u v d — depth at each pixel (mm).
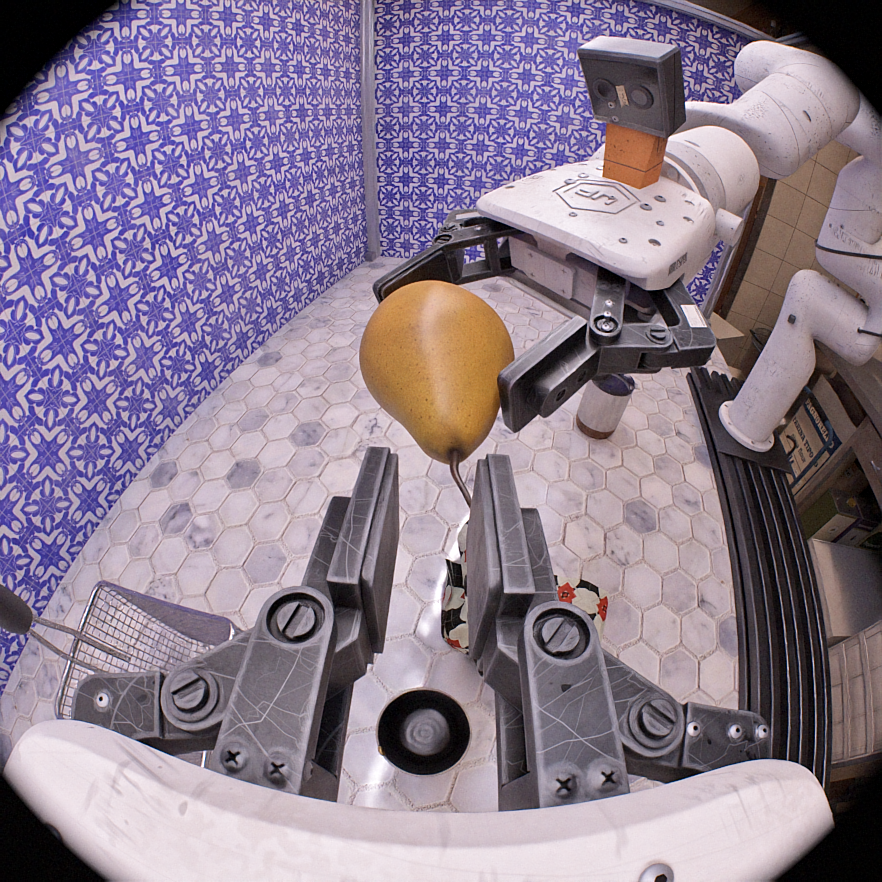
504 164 832
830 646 753
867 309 283
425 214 1000
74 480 380
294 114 570
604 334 120
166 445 550
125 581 379
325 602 54
